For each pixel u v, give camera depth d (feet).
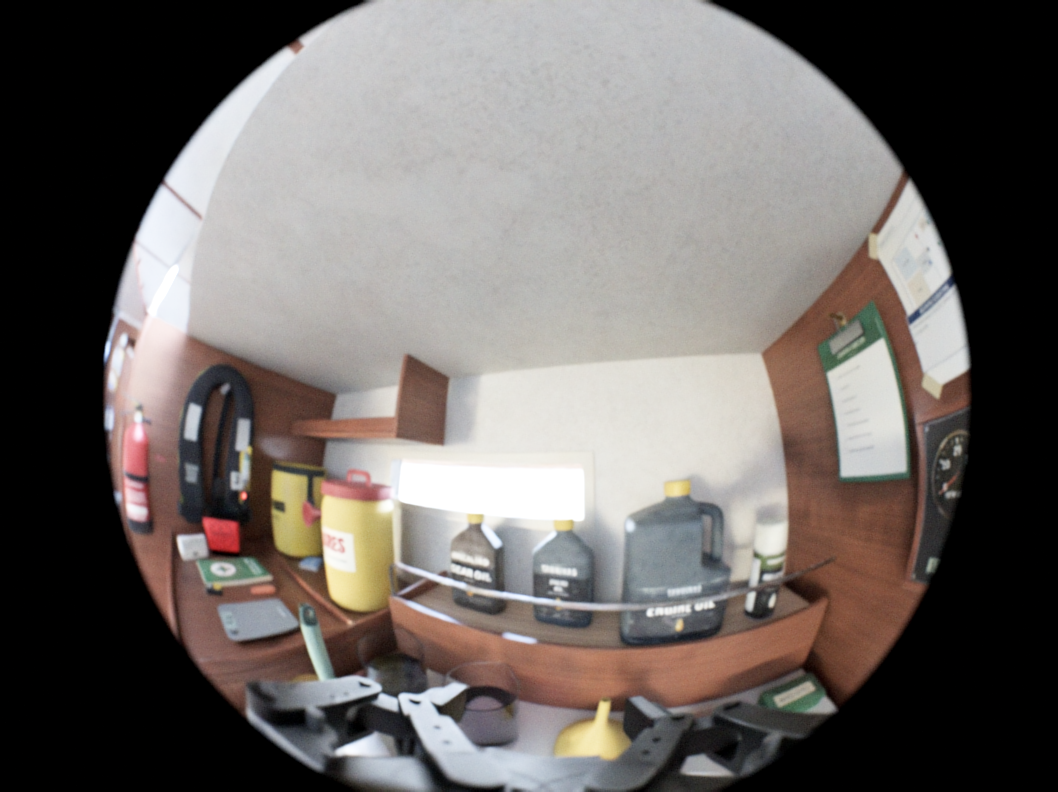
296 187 0.398
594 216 0.726
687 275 0.952
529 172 0.568
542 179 0.593
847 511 0.571
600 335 1.571
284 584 0.992
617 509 1.613
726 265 0.833
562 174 0.572
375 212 0.633
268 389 1.971
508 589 1.620
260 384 1.857
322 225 0.607
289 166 0.306
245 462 1.423
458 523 1.912
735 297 1.025
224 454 1.289
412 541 1.975
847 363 0.630
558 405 2.002
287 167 0.304
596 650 0.798
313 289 0.952
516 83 0.283
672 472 1.578
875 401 0.439
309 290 0.950
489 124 0.402
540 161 0.529
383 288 1.064
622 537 1.536
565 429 1.920
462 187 0.606
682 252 0.826
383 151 0.415
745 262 0.781
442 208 0.678
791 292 0.851
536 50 0.186
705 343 1.555
